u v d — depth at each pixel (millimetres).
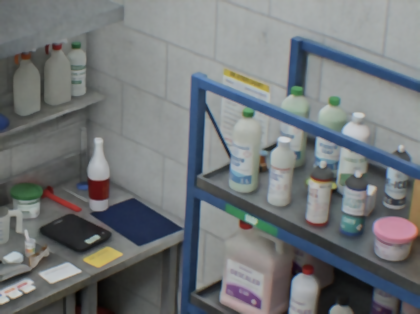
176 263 4564
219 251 4416
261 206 3458
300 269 3823
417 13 3412
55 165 4741
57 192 4727
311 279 3512
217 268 4453
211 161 4302
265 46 3927
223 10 4024
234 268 3710
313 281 3512
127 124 4603
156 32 4316
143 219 4526
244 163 3532
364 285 3857
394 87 3564
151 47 4362
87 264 4256
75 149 4811
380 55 3568
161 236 4414
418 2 3397
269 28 3888
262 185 3616
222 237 4380
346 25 3635
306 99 3859
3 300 4022
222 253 4406
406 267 3188
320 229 3378
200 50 4171
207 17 4094
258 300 3681
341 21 3645
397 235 3190
